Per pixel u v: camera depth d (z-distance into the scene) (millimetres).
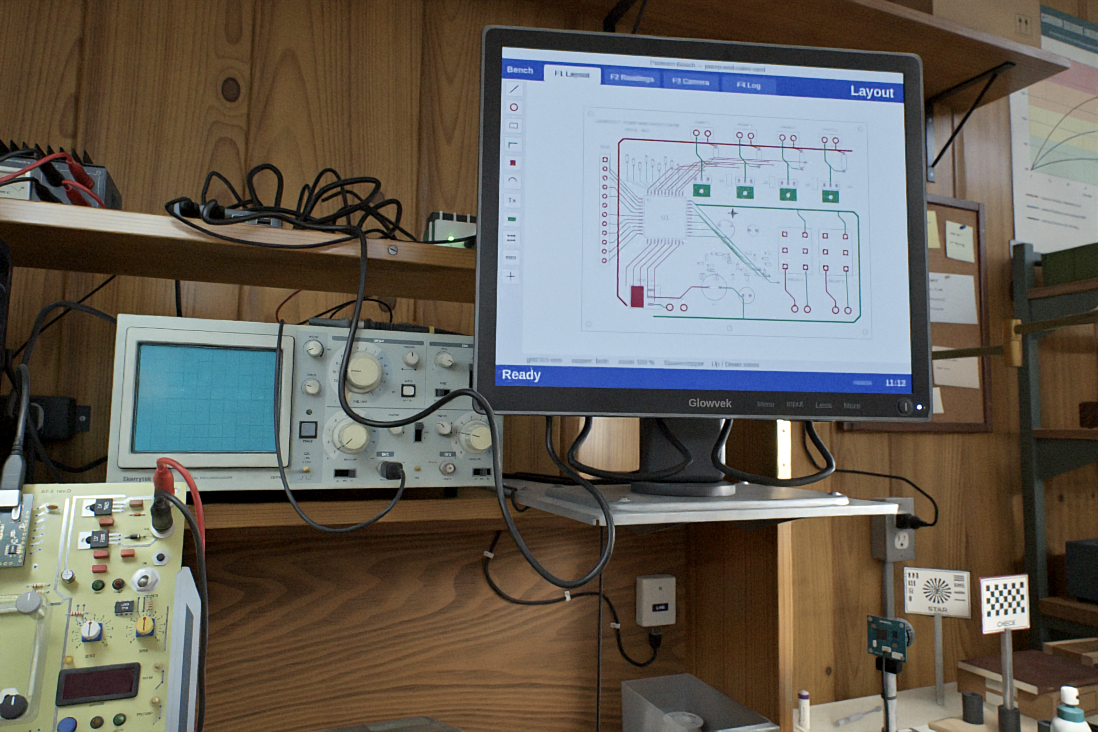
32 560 429
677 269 603
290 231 647
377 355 633
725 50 621
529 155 599
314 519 637
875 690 1346
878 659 762
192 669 431
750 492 674
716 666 915
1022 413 1482
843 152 626
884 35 1262
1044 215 1628
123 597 438
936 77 1408
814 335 610
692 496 622
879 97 634
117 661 423
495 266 586
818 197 620
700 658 948
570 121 605
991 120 1587
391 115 1078
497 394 577
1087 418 1398
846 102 630
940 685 1102
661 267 602
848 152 627
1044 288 1449
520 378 582
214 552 773
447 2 1125
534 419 1129
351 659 818
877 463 1389
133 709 416
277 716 784
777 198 617
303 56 1036
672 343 597
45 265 724
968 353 1057
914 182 628
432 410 581
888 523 1336
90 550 442
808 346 608
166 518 432
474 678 869
